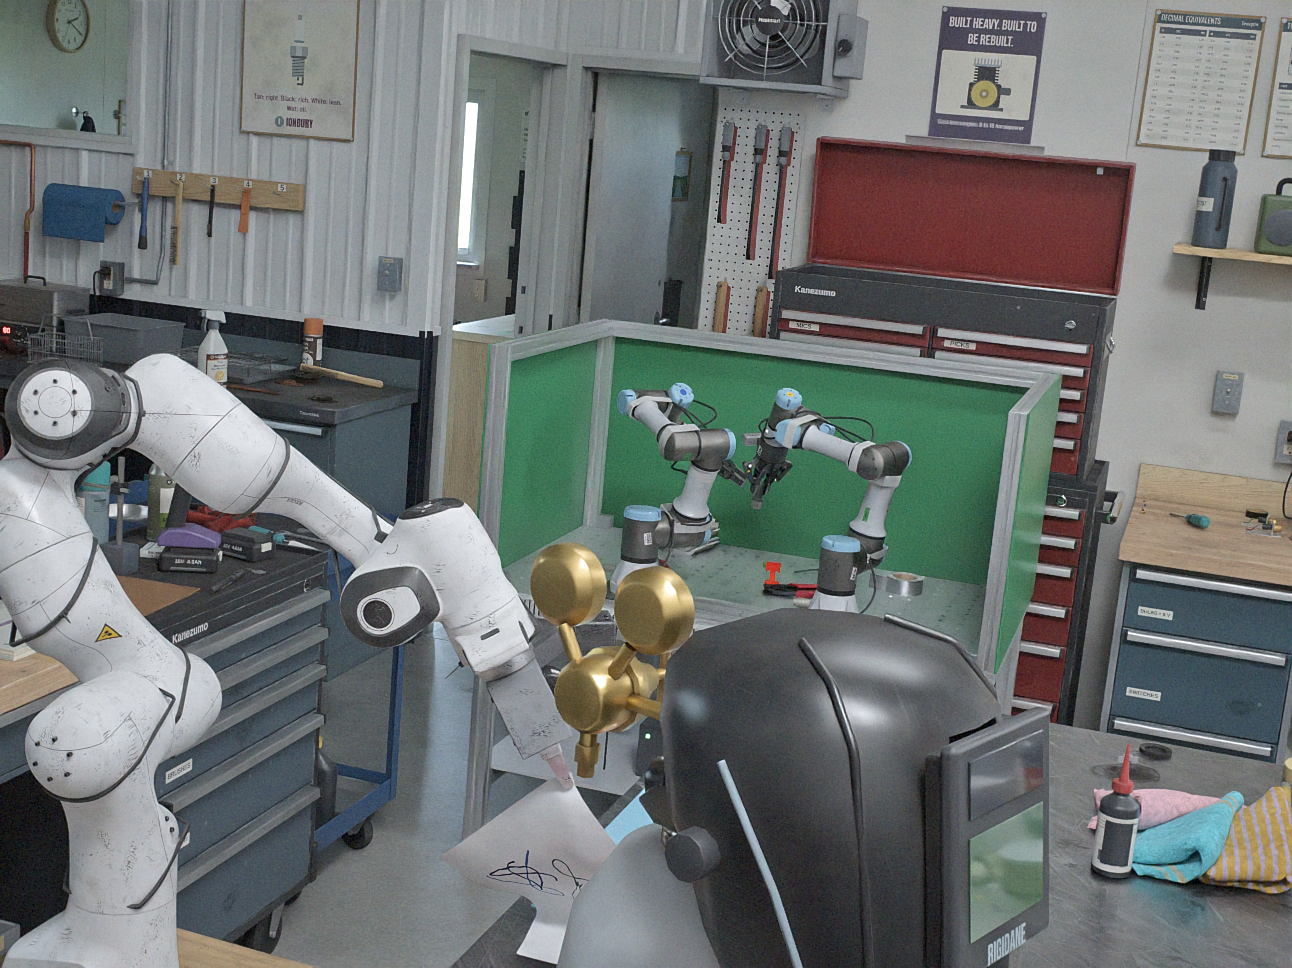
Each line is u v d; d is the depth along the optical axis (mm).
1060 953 2109
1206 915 2254
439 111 5722
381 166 5835
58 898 3254
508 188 9018
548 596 1352
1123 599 4500
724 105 5285
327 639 5552
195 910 3371
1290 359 4902
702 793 1150
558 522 4770
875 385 4678
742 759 1129
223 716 3338
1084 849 2436
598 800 4825
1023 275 5078
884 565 4751
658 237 7631
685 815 1164
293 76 5859
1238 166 4865
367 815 4239
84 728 1705
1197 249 4708
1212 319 4952
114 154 6158
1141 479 5067
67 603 1771
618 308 7284
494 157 9015
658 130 7430
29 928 3288
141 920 1820
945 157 5062
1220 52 4828
